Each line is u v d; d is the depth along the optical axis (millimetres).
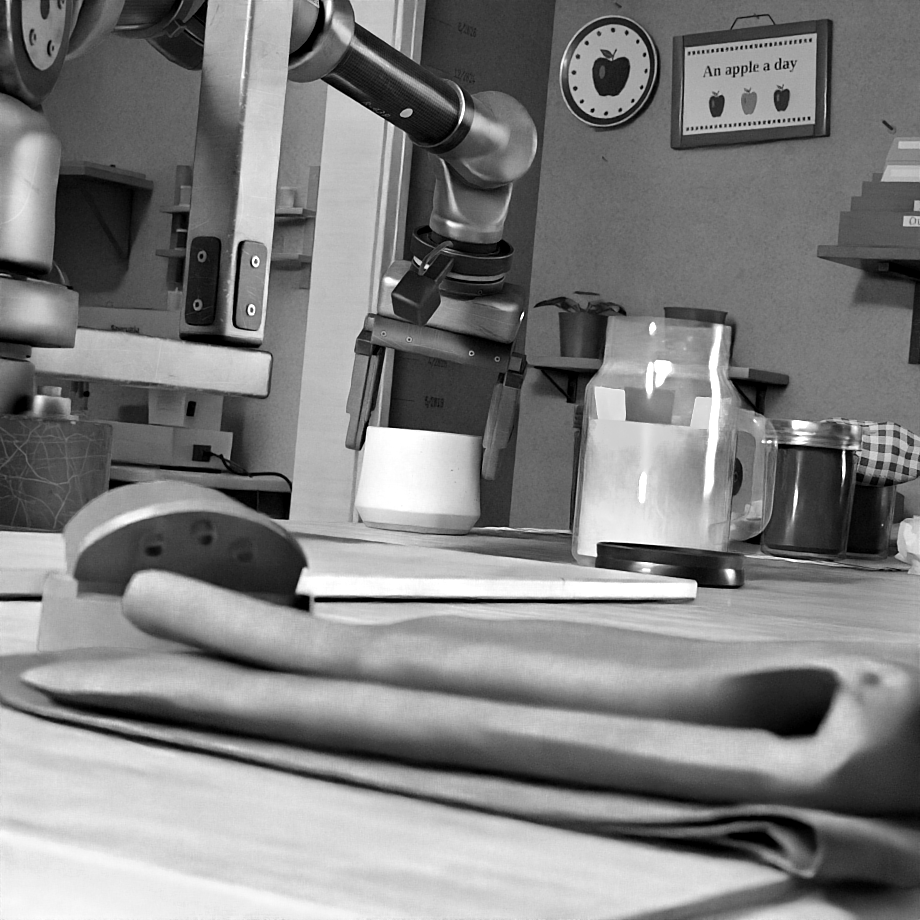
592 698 380
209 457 4175
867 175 3855
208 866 302
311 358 3863
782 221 3939
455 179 1504
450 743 373
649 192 4087
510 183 1522
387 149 3806
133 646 523
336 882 294
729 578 1158
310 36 1330
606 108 4127
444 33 3928
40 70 951
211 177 1132
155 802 344
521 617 816
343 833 331
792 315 3919
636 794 365
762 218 3960
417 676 408
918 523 1606
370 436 1569
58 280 4674
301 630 430
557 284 4185
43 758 378
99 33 1056
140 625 469
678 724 358
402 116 1424
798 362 3909
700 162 4033
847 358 3859
